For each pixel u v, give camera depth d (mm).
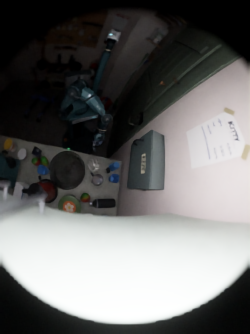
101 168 790
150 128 583
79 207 596
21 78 919
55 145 1401
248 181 105
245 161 119
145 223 184
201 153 259
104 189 769
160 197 400
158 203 401
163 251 77
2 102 758
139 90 944
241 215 100
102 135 568
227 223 106
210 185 212
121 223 175
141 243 99
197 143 277
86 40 671
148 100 607
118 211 779
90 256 61
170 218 219
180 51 289
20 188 392
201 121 262
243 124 118
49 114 1391
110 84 1498
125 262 60
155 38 417
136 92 1023
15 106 988
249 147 108
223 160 183
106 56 345
